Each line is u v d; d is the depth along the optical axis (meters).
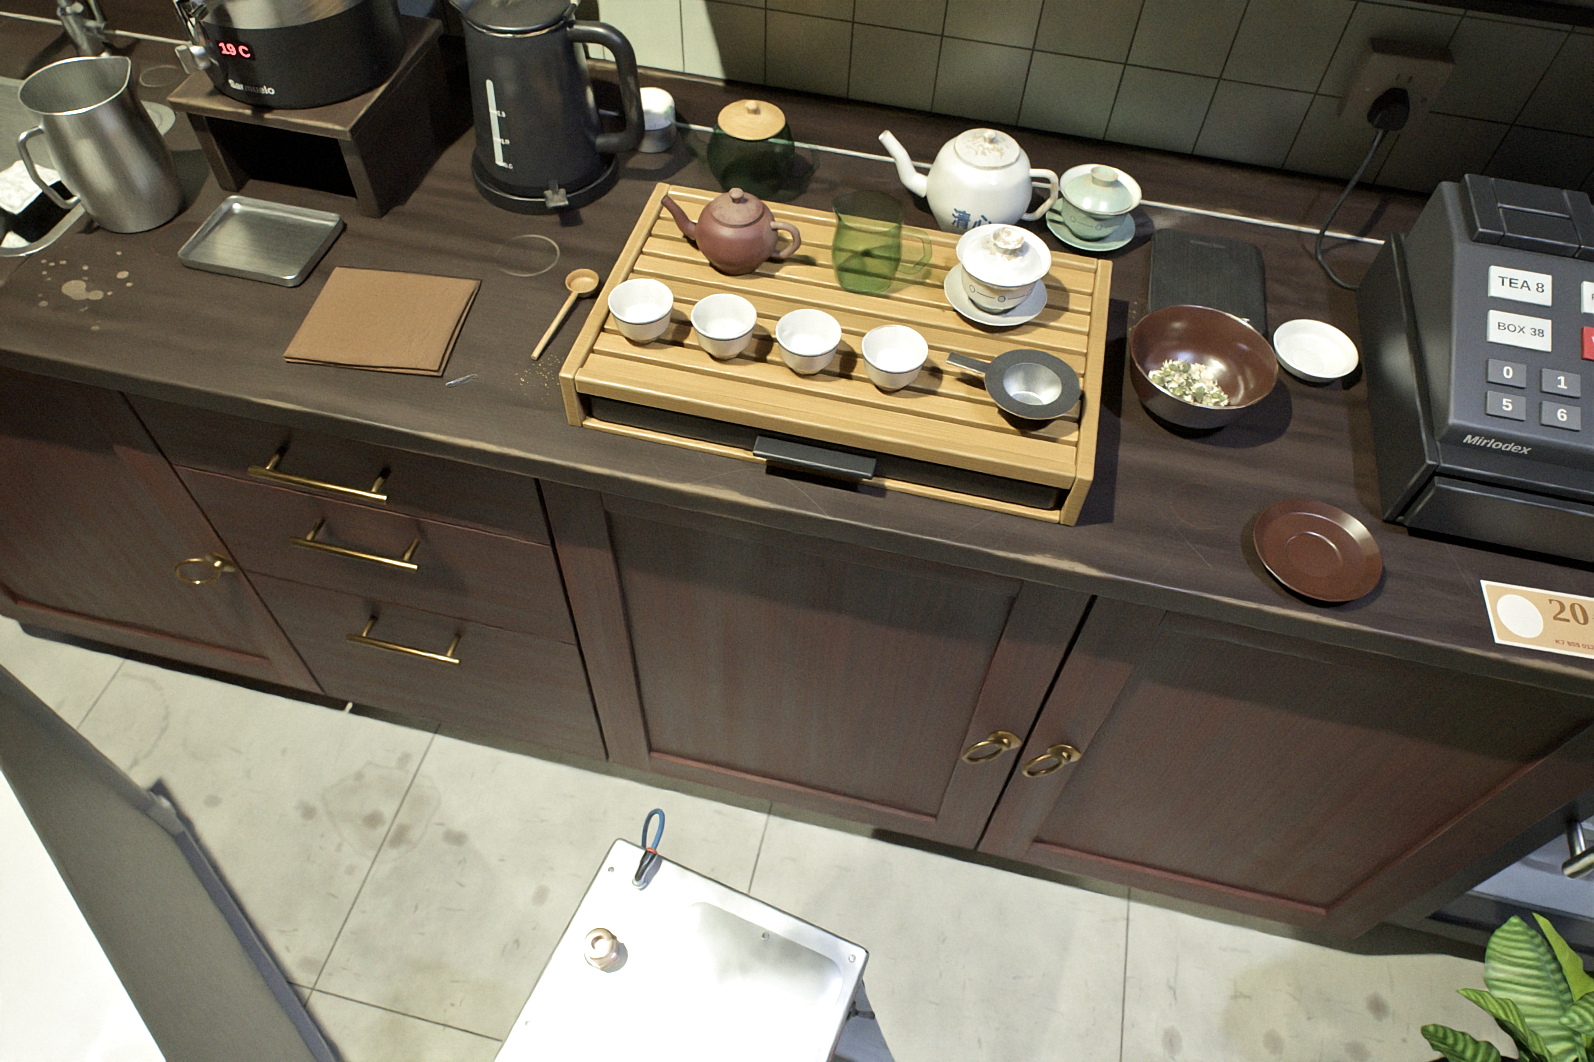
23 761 1.189
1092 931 1.698
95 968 0.904
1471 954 1.694
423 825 1.767
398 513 1.282
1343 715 1.166
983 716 1.336
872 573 1.162
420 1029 1.582
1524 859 1.631
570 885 1.716
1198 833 1.469
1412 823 1.314
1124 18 1.193
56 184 1.359
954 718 1.373
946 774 1.506
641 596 1.315
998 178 1.215
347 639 1.493
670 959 0.858
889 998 1.629
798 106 1.362
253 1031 1.299
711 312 1.074
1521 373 0.987
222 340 1.159
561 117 1.233
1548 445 0.970
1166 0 1.168
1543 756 1.132
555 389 1.131
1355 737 1.195
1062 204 1.283
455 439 1.086
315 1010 1.593
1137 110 1.273
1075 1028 1.612
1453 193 1.088
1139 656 1.154
